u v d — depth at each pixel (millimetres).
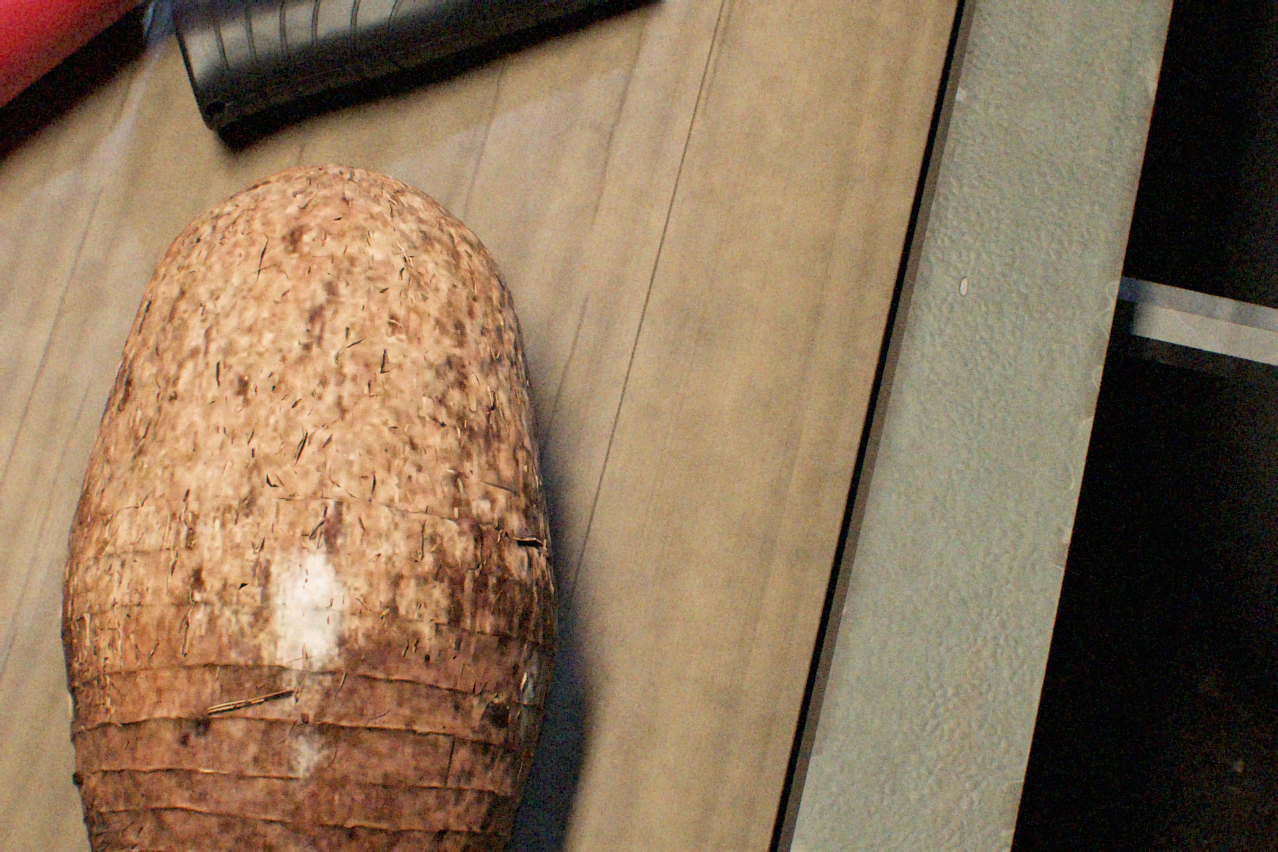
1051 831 1101
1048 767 1110
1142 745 1114
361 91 631
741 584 587
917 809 266
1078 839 1100
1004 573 275
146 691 478
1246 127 771
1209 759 1111
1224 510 921
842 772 268
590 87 630
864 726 270
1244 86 770
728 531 591
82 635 496
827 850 265
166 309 513
